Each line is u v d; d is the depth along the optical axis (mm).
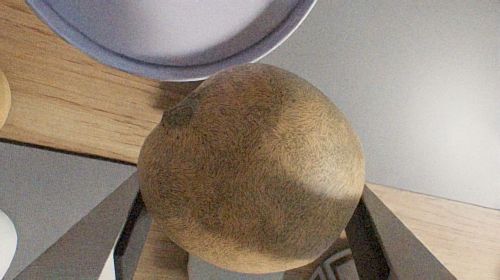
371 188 318
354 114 245
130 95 233
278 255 85
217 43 120
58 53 212
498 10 225
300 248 85
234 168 74
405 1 211
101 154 251
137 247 92
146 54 117
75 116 233
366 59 225
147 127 247
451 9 219
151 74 116
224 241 80
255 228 79
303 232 83
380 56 226
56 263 74
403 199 333
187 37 117
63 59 214
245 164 74
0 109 191
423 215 350
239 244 81
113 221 86
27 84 218
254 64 83
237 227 78
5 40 203
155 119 245
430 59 234
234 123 74
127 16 111
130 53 116
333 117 83
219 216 77
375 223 95
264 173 75
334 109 86
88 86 225
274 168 75
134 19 111
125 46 115
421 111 254
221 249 82
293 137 75
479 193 312
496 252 407
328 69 224
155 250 307
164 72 119
